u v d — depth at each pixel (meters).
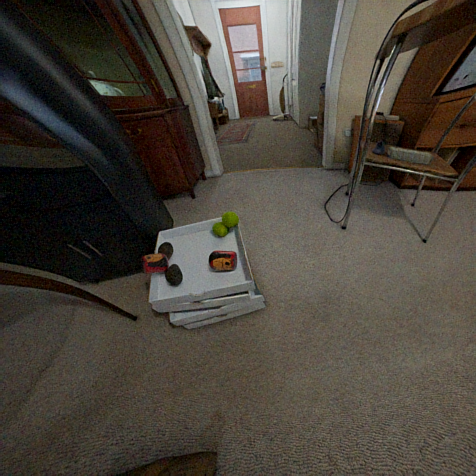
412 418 0.483
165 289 0.641
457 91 0.943
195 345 0.695
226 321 0.776
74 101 0.506
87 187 0.517
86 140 0.484
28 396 0.602
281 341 0.704
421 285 0.818
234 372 0.615
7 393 0.619
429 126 0.972
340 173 1.670
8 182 0.476
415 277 0.856
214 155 1.587
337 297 0.828
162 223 0.989
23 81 0.424
